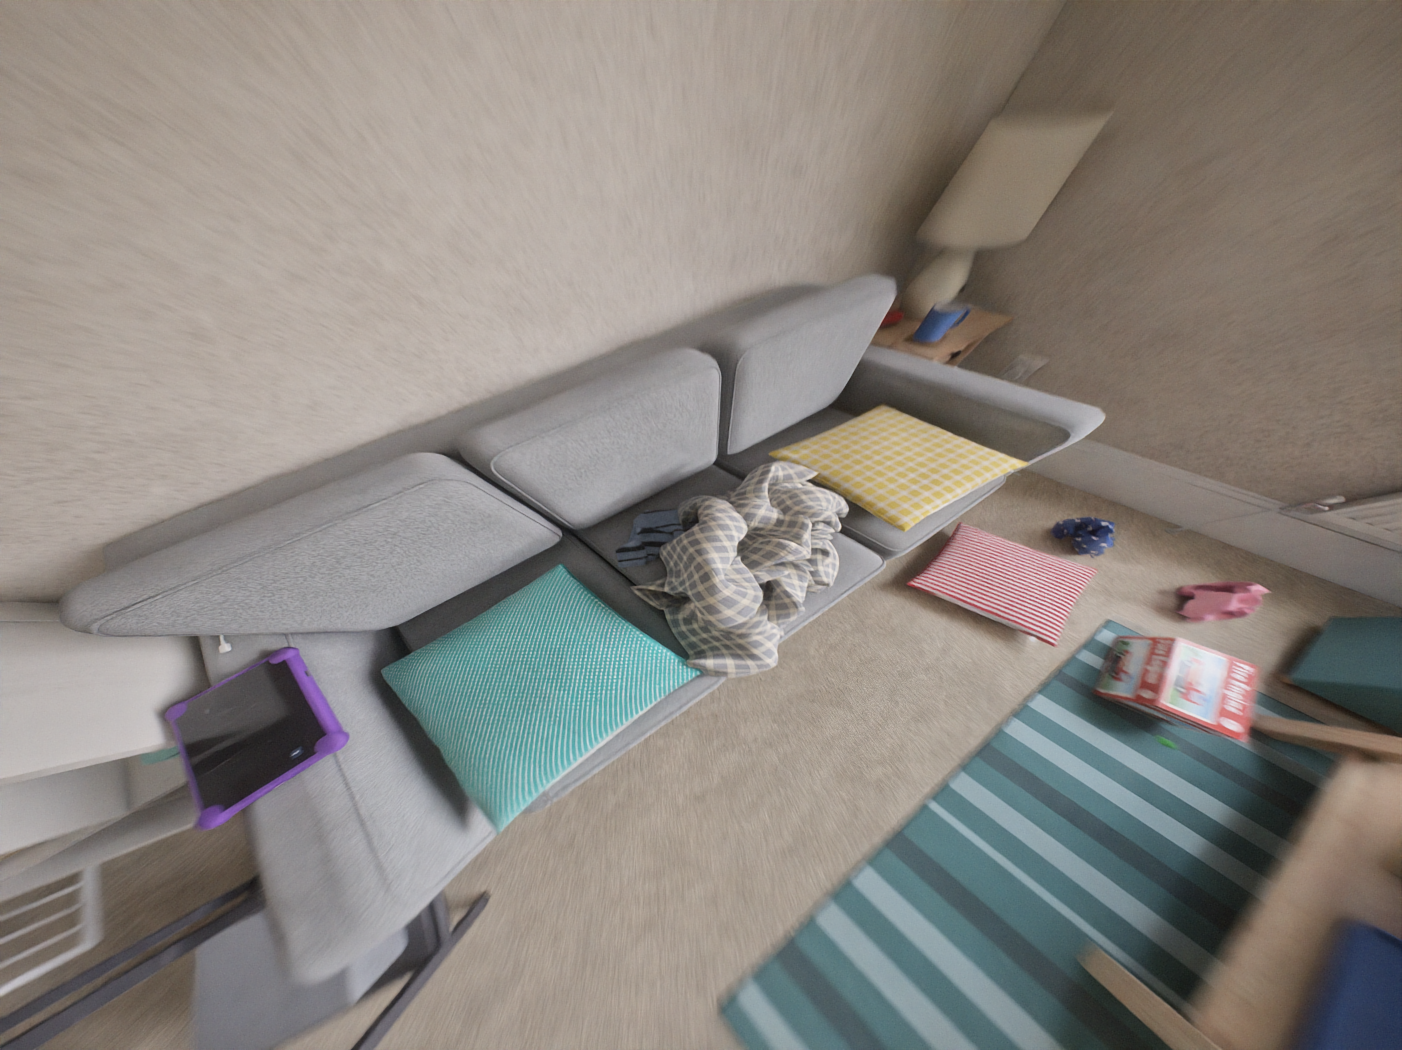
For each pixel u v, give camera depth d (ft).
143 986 2.315
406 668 1.786
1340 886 1.901
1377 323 2.108
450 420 1.826
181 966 2.356
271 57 0.893
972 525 3.873
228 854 2.685
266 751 1.420
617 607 2.246
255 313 1.257
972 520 3.910
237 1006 1.744
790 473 2.171
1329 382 2.388
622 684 1.636
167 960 1.343
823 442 2.619
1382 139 1.719
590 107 1.278
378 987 1.943
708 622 1.607
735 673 1.793
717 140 1.587
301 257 1.204
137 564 1.194
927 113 2.054
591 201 1.522
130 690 1.575
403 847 1.327
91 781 1.899
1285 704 2.719
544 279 1.684
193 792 1.358
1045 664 3.021
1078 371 3.213
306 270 1.236
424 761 1.676
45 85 0.784
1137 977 2.028
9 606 1.540
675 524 2.573
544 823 2.650
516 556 2.243
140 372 1.226
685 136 1.509
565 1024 2.095
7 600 1.594
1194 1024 1.703
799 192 2.034
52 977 2.371
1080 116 2.070
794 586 1.908
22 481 1.296
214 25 0.826
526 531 2.075
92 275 1.016
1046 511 3.906
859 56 1.612
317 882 1.211
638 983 2.165
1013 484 4.155
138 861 2.701
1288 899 1.888
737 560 1.840
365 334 1.484
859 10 1.468
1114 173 2.268
